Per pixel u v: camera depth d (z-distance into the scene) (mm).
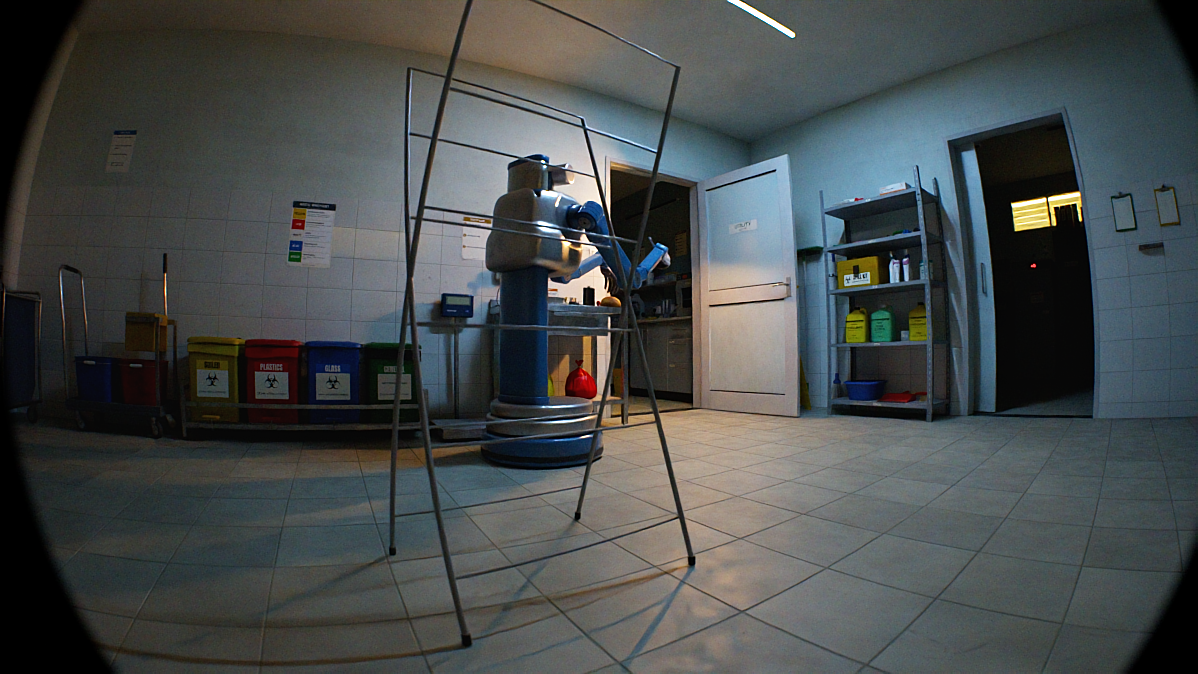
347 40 2860
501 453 2176
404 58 3100
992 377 2978
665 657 721
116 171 1936
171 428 2062
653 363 5337
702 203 4457
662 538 1313
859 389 3481
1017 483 1374
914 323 3245
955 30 2582
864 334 3569
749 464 2182
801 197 4424
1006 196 5379
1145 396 1822
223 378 2102
